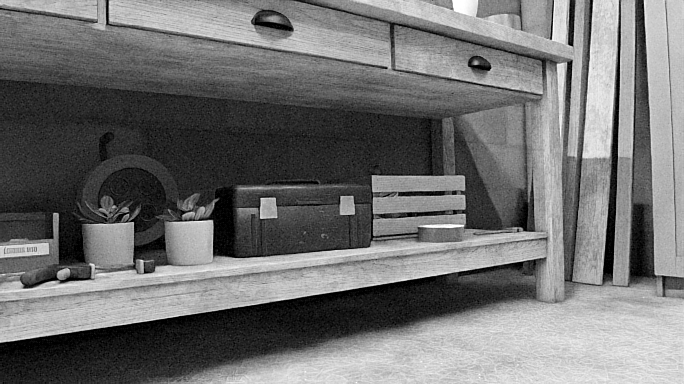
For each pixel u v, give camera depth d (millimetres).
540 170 1676
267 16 1032
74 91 1361
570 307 1577
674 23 1604
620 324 1352
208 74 1222
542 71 1660
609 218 2209
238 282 1018
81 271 876
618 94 2163
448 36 1390
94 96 1391
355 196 1319
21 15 804
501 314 1520
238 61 1116
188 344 1289
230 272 1000
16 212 1274
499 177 2439
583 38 2147
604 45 2090
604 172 1985
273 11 1063
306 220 1250
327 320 1513
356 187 1323
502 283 2043
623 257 1891
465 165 2294
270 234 1205
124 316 888
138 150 1459
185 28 953
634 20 1963
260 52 1061
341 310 1643
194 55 1058
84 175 1268
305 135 1796
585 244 1993
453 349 1191
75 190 1358
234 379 1029
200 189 1566
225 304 1001
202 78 1261
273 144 1720
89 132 1382
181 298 949
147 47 990
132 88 1343
